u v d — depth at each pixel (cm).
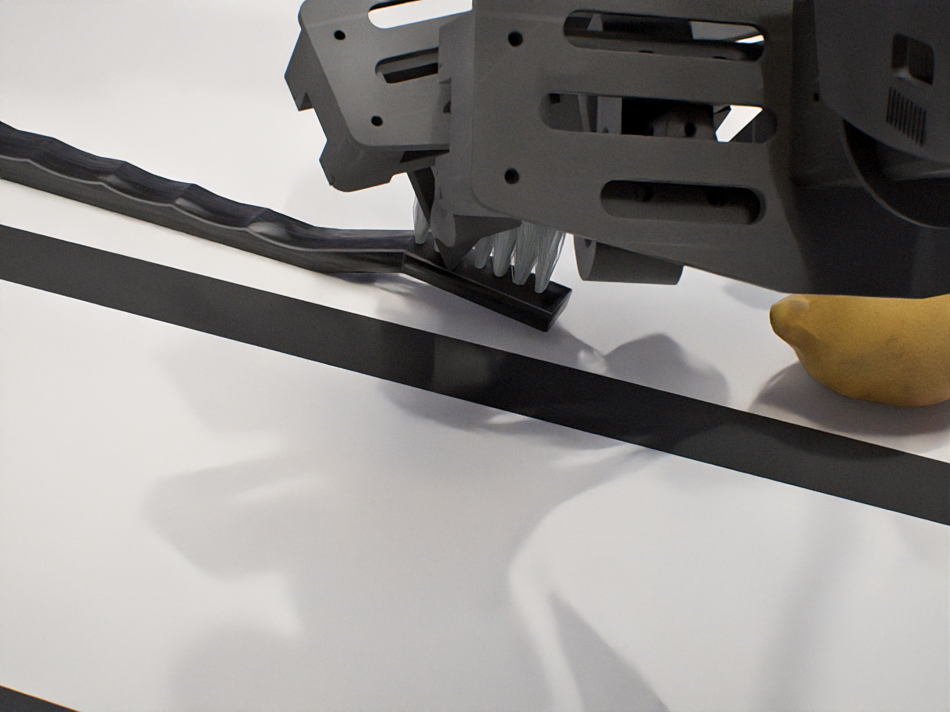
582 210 40.7
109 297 67.1
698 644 55.7
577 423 62.7
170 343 65.3
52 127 75.0
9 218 70.5
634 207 42.6
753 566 58.1
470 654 55.3
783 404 63.7
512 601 56.8
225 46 79.7
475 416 62.9
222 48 79.6
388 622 56.1
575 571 57.8
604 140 40.9
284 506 59.6
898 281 42.5
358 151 53.8
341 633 55.8
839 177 40.2
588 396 63.7
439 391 63.8
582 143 40.8
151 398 63.2
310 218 70.8
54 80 77.5
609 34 42.5
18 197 71.4
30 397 63.1
